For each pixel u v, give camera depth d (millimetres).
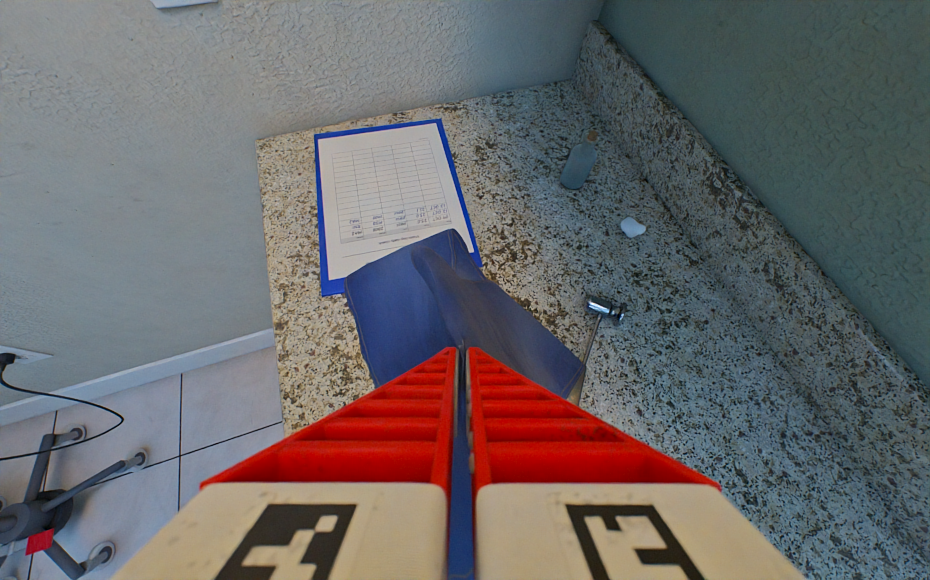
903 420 322
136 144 509
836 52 310
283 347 407
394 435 71
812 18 318
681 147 467
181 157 549
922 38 262
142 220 631
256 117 532
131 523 1055
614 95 559
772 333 419
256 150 546
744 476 363
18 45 376
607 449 62
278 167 531
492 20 520
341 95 546
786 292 390
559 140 580
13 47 376
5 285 659
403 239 474
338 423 71
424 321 399
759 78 373
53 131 459
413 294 415
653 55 492
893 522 349
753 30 366
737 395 400
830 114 326
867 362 336
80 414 1185
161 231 667
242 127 539
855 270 341
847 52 303
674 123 467
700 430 382
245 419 1196
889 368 321
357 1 443
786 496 356
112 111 461
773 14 346
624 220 489
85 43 393
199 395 1226
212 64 451
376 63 520
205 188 614
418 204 502
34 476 989
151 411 1197
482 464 56
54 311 767
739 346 427
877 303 332
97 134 480
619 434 66
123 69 425
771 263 397
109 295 780
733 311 448
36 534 917
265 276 915
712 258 470
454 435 97
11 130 443
